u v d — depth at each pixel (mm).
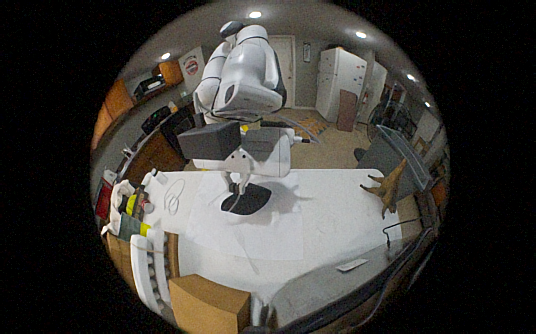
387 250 84
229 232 266
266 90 90
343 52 631
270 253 227
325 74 1340
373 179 304
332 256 196
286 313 51
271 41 1027
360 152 1341
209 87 245
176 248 205
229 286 160
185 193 356
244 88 78
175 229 258
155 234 157
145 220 254
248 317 80
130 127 456
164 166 1001
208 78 238
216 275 179
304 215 284
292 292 103
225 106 106
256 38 125
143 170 633
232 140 100
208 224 280
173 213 298
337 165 1274
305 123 1977
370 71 675
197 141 81
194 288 94
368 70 694
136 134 621
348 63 787
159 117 983
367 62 574
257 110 125
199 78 1238
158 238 161
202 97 269
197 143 82
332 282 86
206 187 368
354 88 1183
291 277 178
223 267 198
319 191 325
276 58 182
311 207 296
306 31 567
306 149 1496
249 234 262
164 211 300
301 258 209
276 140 144
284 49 1203
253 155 154
